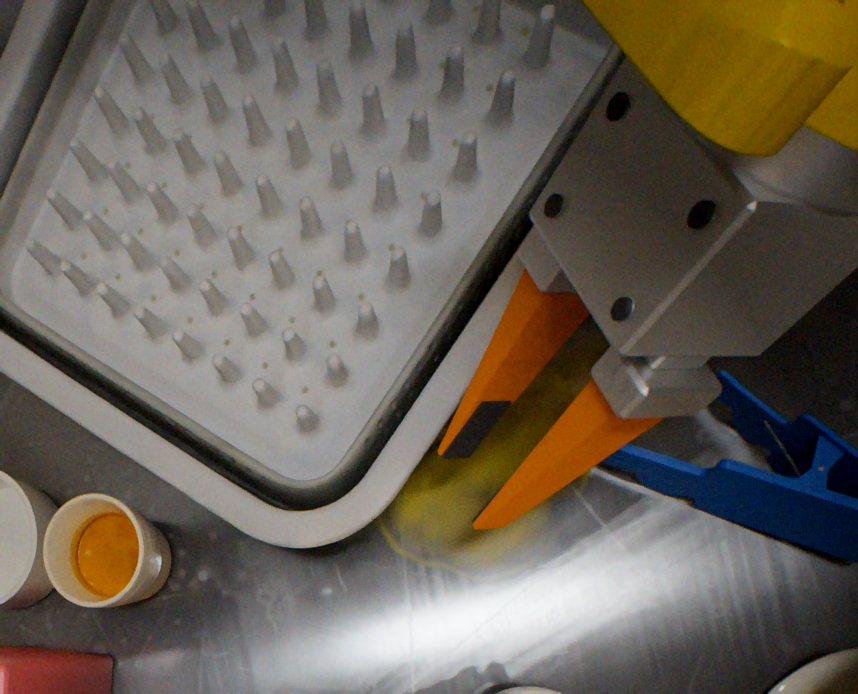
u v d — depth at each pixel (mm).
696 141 169
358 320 335
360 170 345
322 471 369
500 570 380
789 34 116
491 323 306
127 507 379
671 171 175
